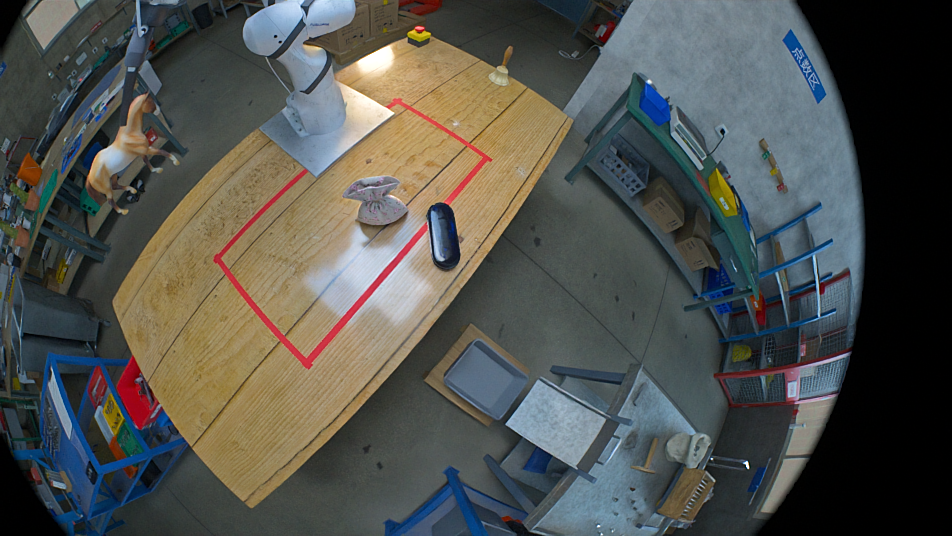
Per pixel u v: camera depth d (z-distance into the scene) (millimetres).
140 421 498
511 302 1354
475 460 1047
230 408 436
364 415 1107
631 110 925
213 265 547
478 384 1052
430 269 589
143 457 417
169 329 475
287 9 339
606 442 522
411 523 776
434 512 805
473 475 1012
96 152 1148
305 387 480
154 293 498
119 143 205
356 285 565
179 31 2002
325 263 575
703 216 1254
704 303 1180
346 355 513
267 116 1677
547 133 774
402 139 706
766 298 817
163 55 2173
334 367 502
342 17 408
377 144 695
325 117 643
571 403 701
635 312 1376
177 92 1804
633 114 932
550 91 2042
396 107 750
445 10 2512
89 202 956
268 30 347
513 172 700
